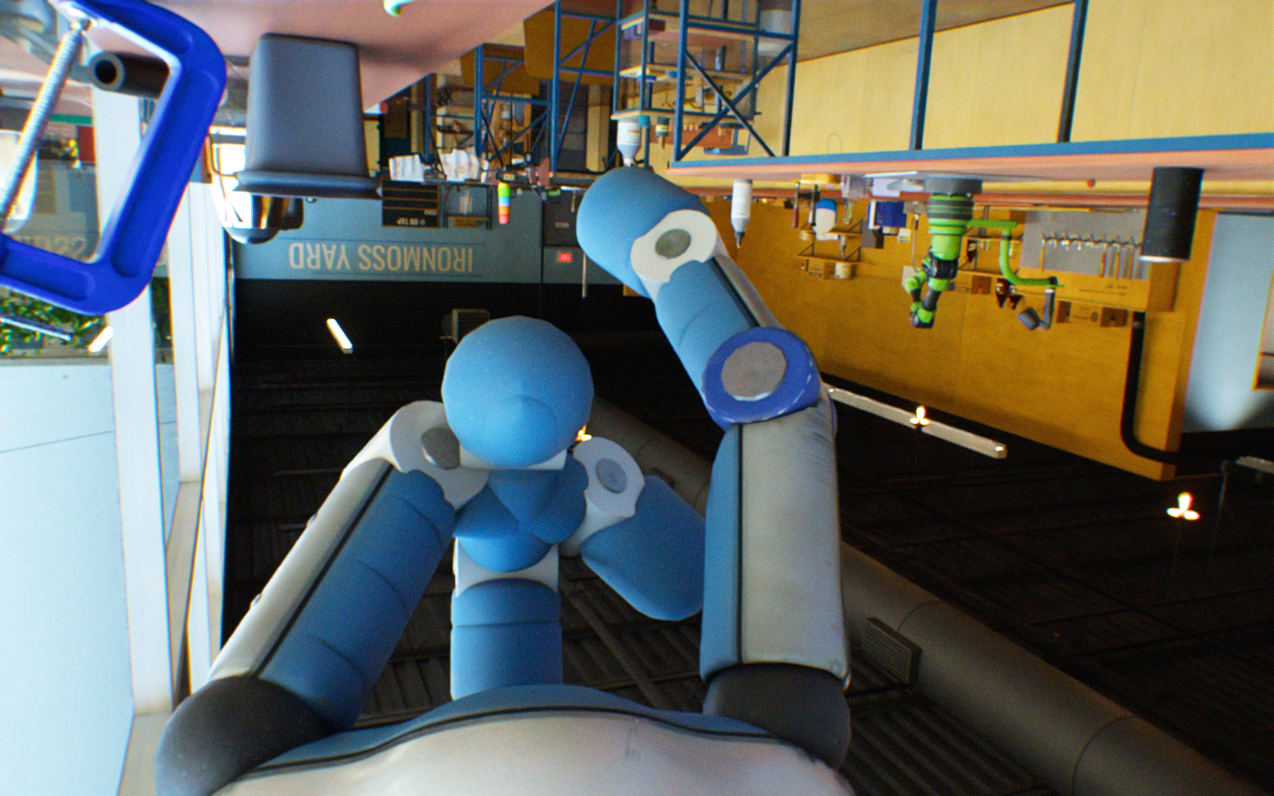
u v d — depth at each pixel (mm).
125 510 1889
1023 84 5719
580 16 5935
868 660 6750
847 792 116
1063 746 4023
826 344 11904
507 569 166
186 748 107
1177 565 8953
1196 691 6472
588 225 182
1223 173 2243
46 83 698
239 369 15975
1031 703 4235
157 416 1895
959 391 9708
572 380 128
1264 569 8970
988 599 7865
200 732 107
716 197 9708
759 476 136
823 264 11444
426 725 100
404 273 17185
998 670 4463
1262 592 8367
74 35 703
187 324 3408
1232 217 7329
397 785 94
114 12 717
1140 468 7764
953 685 4624
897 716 5977
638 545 169
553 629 170
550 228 18227
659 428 13279
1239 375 7725
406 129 16486
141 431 1870
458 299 17645
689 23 4292
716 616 129
